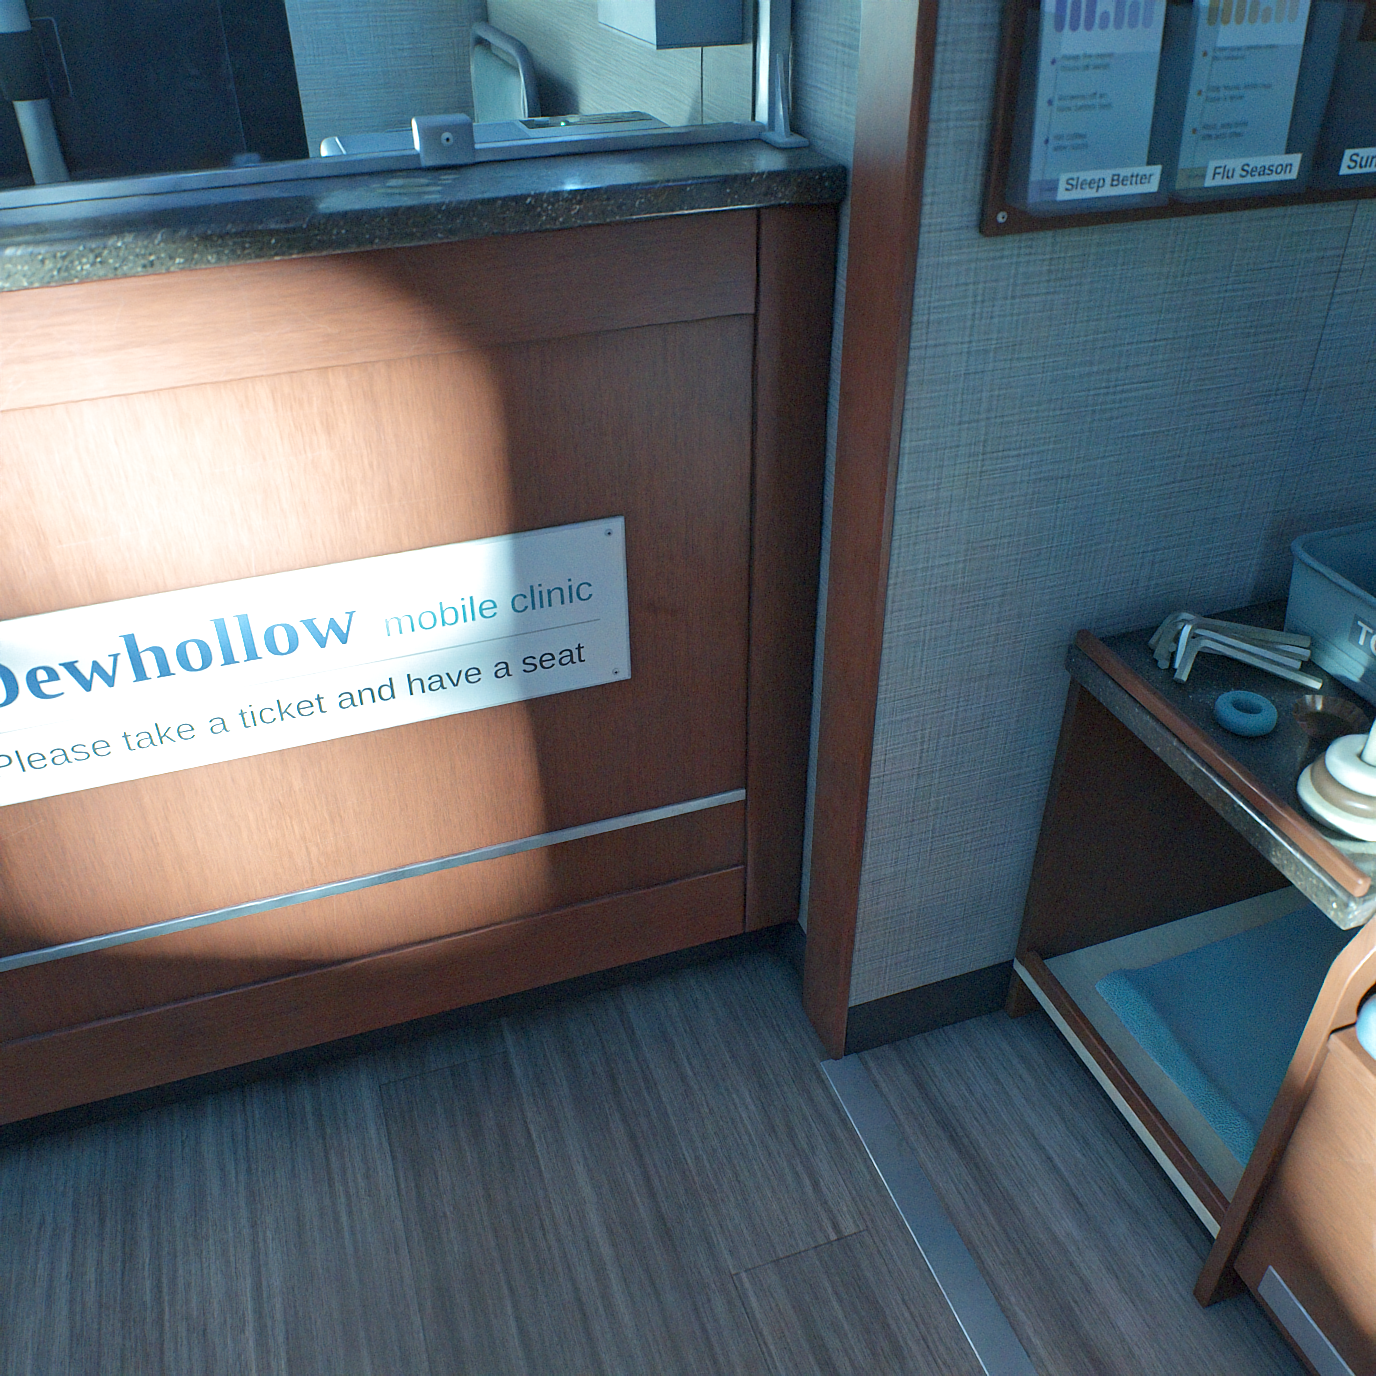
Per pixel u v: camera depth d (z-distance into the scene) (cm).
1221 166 90.3
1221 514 117.9
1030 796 130.8
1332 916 92.8
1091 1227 126.5
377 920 129.5
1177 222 98.7
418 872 127.3
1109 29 85.4
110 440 94.8
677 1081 142.3
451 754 121.2
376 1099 140.6
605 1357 116.3
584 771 127.9
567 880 135.3
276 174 97.5
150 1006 125.7
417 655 113.4
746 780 135.7
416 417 101.9
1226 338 106.7
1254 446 114.6
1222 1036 132.4
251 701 110.3
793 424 113.0
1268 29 89.0
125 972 122.4
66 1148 135.4
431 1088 141.8
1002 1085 141.2
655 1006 151.4
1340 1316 101.9
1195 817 139.2
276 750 114.5
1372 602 106.7
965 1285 121.5
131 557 100.3
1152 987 137.2
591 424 107.4
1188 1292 120.5
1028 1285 121.5
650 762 130.2
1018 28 84.5
